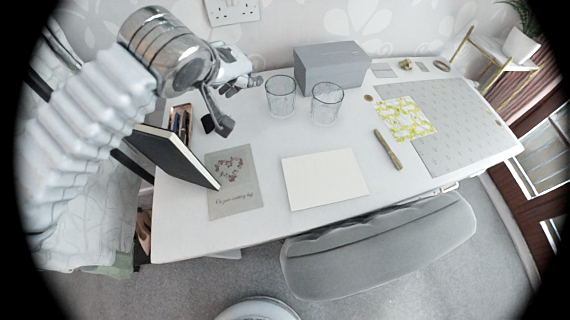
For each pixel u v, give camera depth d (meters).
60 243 0.262
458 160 0.482
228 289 0.920
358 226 0.346
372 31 0.634
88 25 0.366
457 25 0.659
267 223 0.395
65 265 0.269
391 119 0.550
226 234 0.381
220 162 0.464
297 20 0.548
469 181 1.260
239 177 0.445
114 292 0.849
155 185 0.430
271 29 0.554
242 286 0.932
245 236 0.380
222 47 0.288
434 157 0.485
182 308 0.853
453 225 0.323
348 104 0.577
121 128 0.142
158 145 0.277
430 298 0.885
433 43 0.728
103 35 0.404
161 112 0.697
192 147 0.488
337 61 0.516
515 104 0.837
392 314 0.857
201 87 0.215
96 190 0.405
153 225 0.381
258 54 0.616
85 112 0.114
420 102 0.596
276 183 0.442
